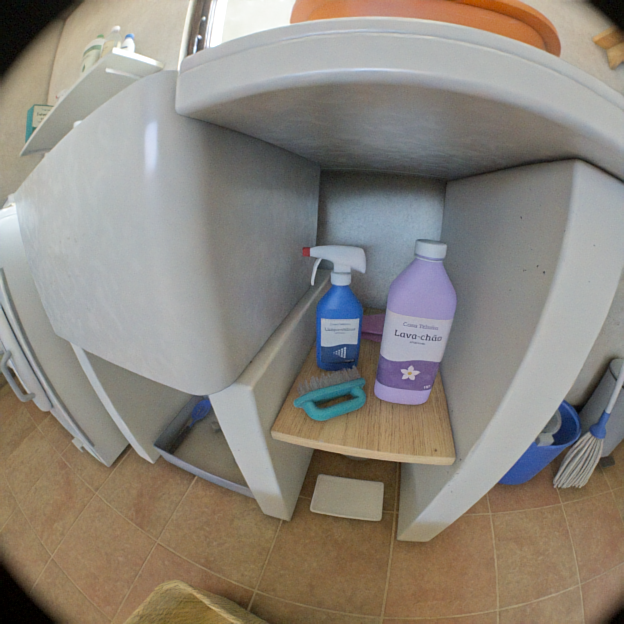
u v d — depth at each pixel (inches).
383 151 11.30
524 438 9.42
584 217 4.93
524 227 8.11
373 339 23.29
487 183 11.68
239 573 15.17
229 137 7.28
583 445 18.98
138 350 9.85
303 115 6.08
